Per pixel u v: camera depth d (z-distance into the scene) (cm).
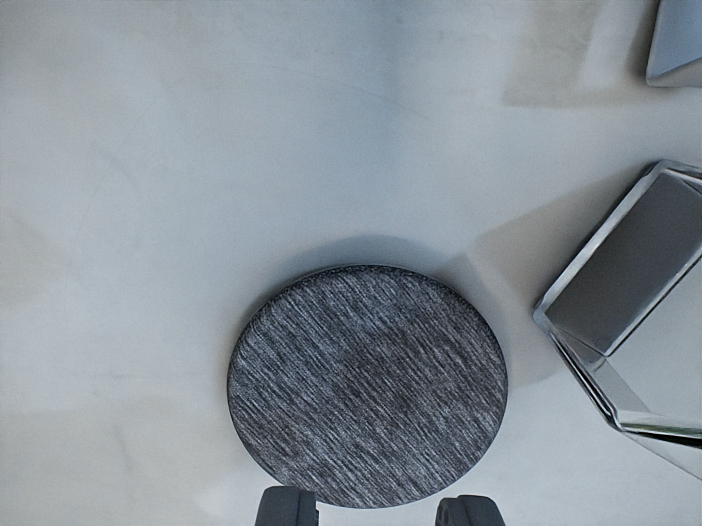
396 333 17.0
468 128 15.7
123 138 15.8
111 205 16.6
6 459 20.2
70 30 14.8
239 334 18.2
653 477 20.4
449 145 15.9
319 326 16.9
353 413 18.1
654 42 14.3
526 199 16.5
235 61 15.0
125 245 17.1
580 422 19.5
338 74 15.2
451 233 16.9
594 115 15.6
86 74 15.2
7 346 18.4
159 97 15.4
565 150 15.9
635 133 15.7
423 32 14.8
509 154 16.0
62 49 14.9
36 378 18.9
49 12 14.6
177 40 14.9
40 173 16.2
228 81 15.2
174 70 15.1
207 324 18.1
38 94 15.4
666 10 14.1
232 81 15.2
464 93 15.3
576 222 16.7
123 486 20.7
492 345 17.2
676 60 14.4
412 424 18.2
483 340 17.0
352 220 16.7
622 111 15.5
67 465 20.3
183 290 17.6
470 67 15.1
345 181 16.3
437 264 17.3
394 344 17.1
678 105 15.4
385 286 16.4
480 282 17.5
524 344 18.3
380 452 18.7
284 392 17.8
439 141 15.8
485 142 15.8
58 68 15.1
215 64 15.1
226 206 16.6
